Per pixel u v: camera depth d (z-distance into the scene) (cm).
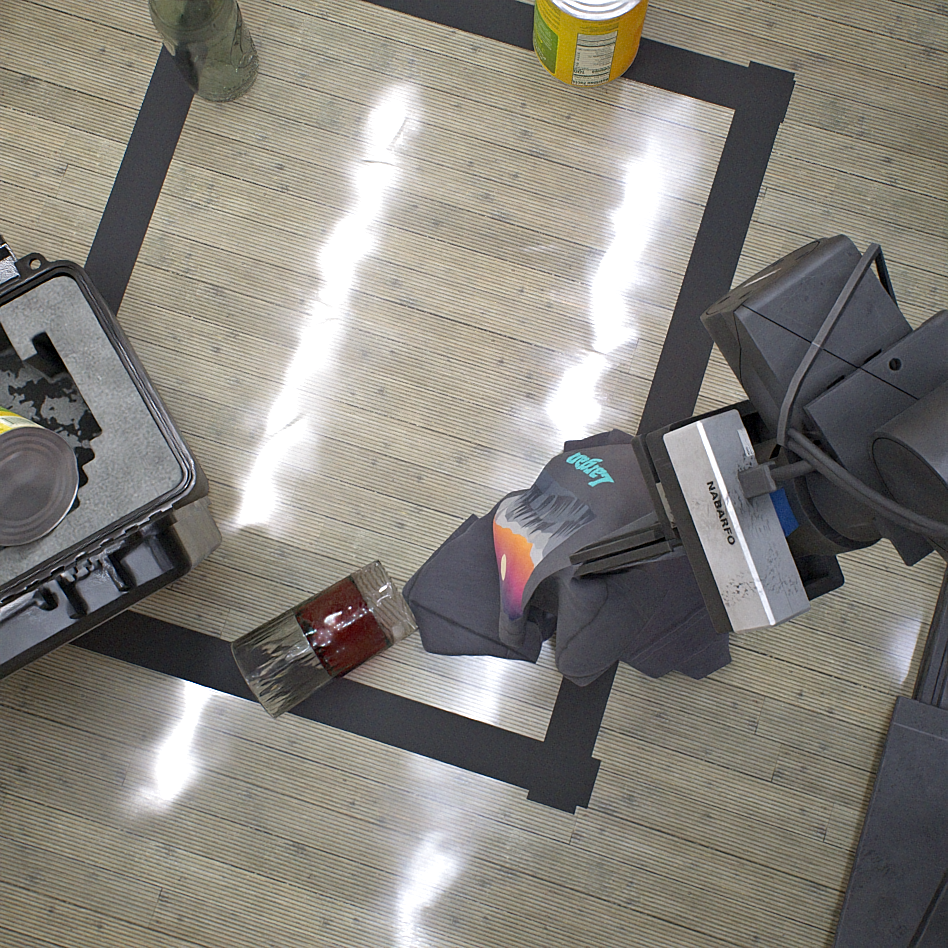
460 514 90.1
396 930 86.2
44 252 93.1
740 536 54.1
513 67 94.6
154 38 95.2
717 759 87.5
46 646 65.2
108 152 94.1
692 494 55.6
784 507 56.5
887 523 51.1
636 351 91.6
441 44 94.9
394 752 87.8
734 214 92.9
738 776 87.4
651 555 63.6
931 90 94.0
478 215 93.1
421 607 86.5
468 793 87.4
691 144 93.7
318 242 92.9
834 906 86.1
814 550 58.1
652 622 88.3
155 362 91.8
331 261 92.7
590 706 88.1
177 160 93.9
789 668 88.3
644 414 90.9
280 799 87.5
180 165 93.9
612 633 72.9
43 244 93.1
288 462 90.7
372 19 95.3
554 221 93.0
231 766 87.8
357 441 90.9
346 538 89.9
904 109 93.8
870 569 89.2
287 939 86.2
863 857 84.0
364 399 91.3
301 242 93.0
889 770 84.7
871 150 93.4
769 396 54.0
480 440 90.8
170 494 83.3
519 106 94.2
